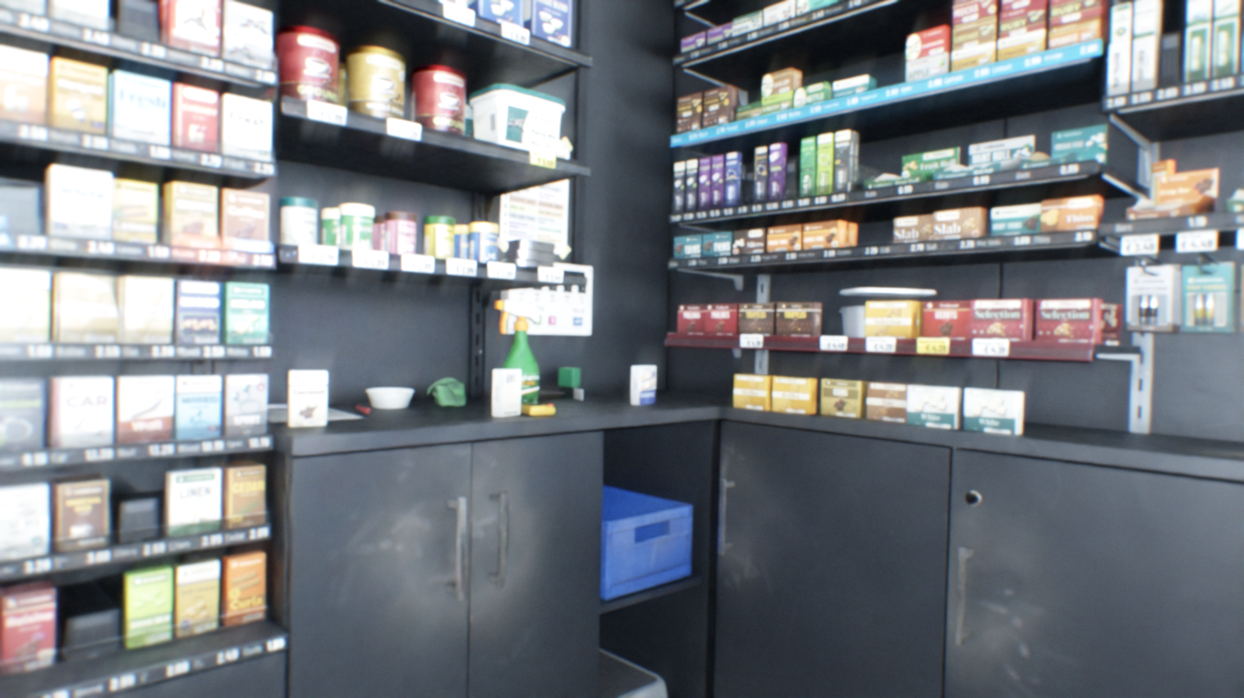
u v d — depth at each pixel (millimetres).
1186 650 1145
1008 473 1328
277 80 1160
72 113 994
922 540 1437
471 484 1340
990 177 1347
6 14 939
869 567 1514
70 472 1315
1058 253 1417
